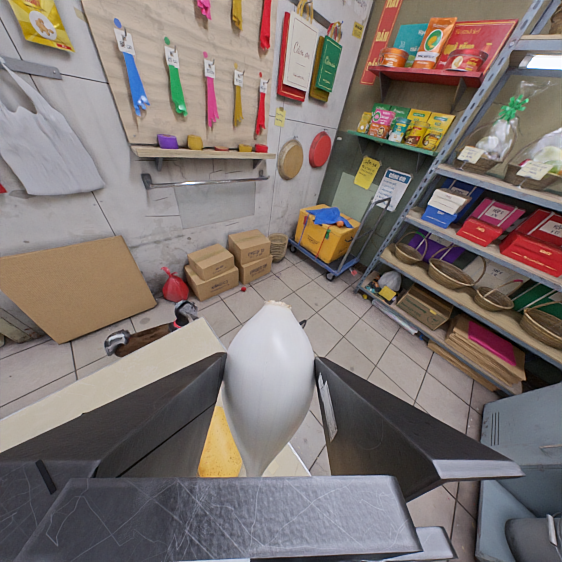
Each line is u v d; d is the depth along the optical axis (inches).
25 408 12.32
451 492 36.65
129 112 32.50
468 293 54.59
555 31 30.85
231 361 4.57
